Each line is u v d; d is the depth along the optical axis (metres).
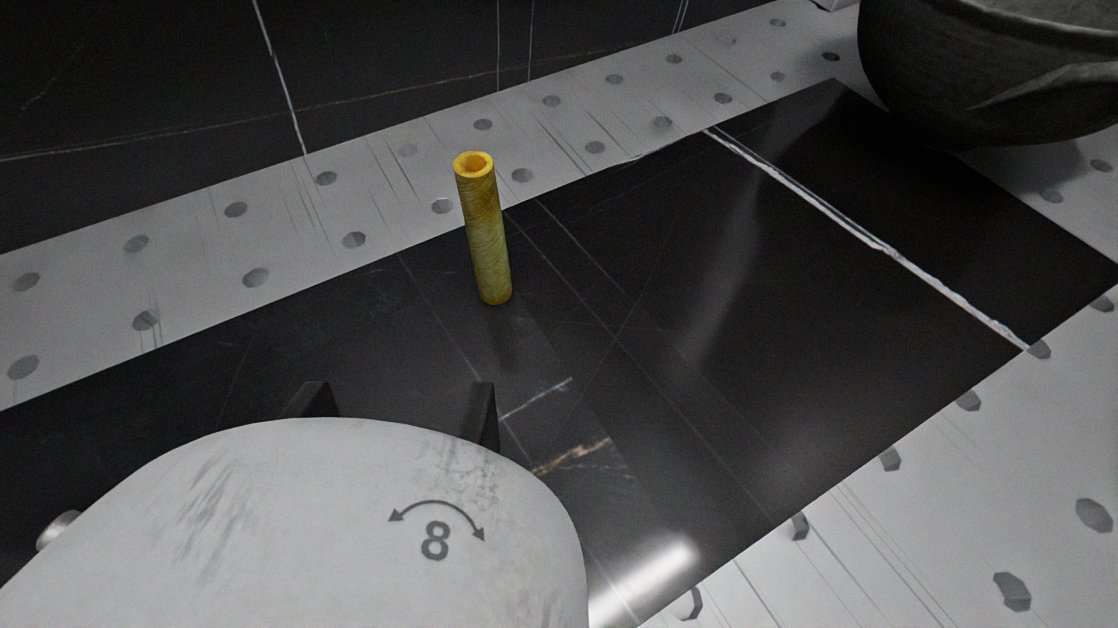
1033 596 0.164
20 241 0.246
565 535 0.065
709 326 0.221
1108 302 0.230
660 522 0.176
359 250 0.247
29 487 0.183
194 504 0.051
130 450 0.191
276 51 0.239
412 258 0.243
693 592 0.173
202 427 0.196
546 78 0.328
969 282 0.234
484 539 0.054
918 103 0.244
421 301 0.229
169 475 0.057
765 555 0.171
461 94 0.308
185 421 0.197
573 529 0.069
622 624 0.159
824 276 0.237
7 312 0.227
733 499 0.181
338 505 0.051
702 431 0.195
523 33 0.298
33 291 0.233
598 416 0.198
